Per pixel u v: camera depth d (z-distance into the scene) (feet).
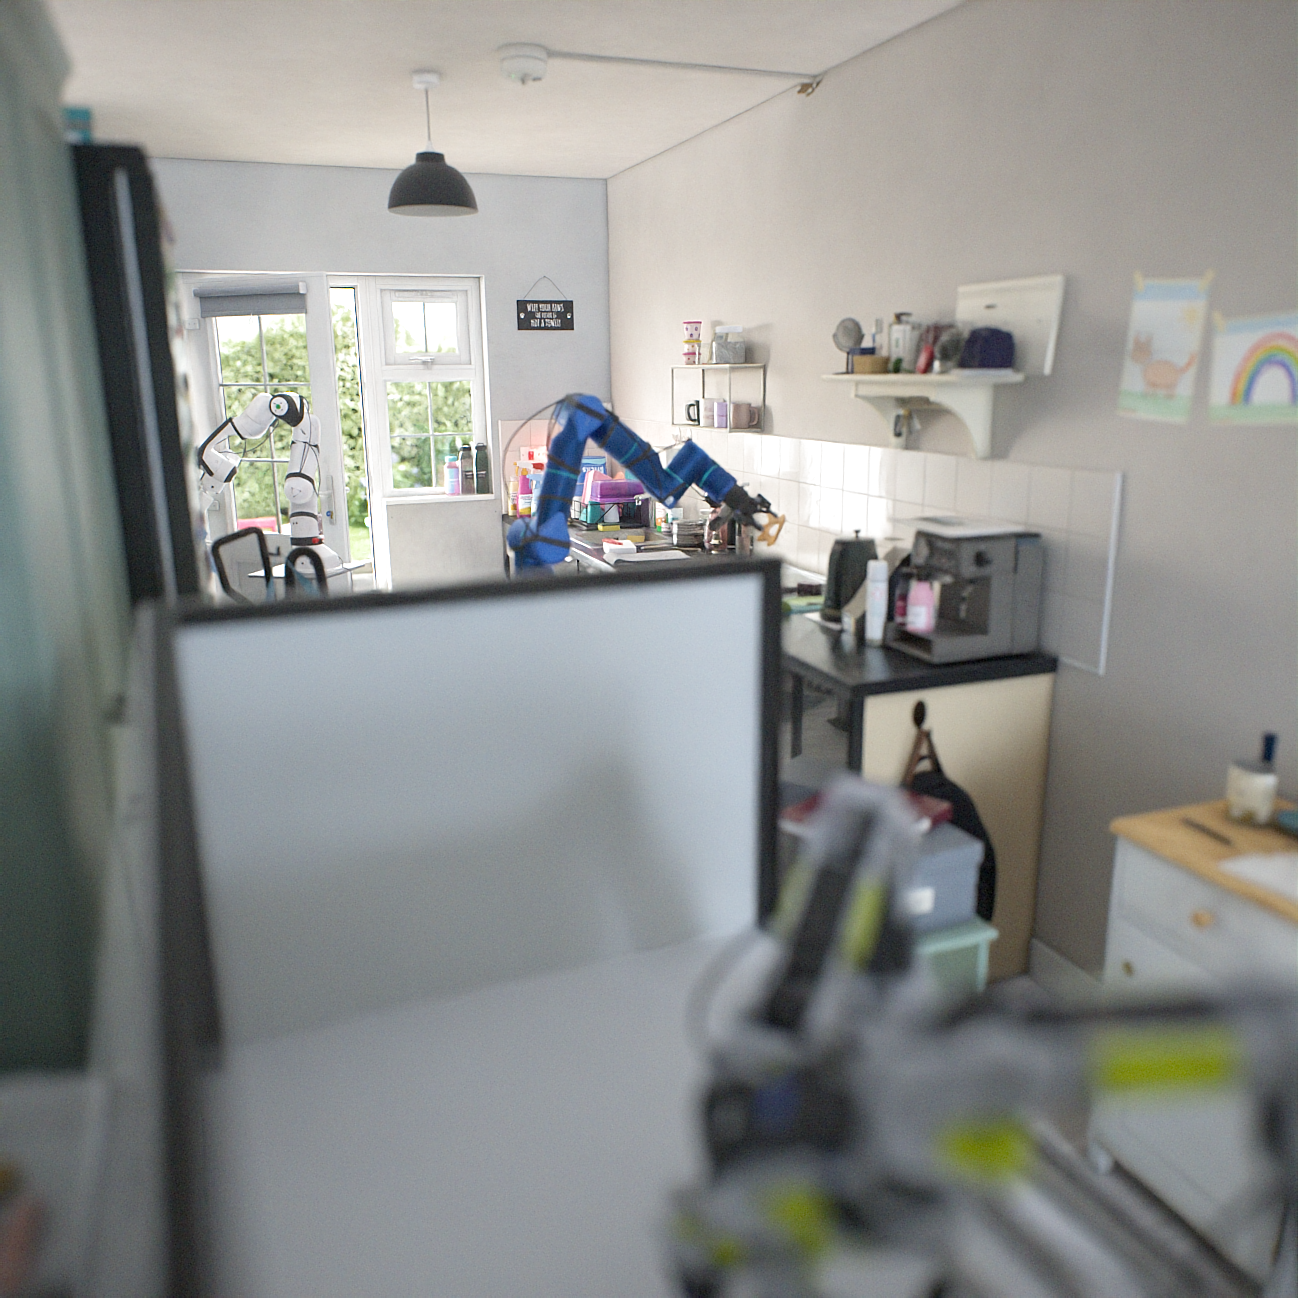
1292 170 6.899
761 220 13.462
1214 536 7.718
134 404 6.186
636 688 5.302
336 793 4.833
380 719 4.838
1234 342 7.410
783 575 5.373
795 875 9.975
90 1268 3.058
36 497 3.774
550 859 5.323
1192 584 7.936
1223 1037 2.201
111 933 4.450
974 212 9.760
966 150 9.778
